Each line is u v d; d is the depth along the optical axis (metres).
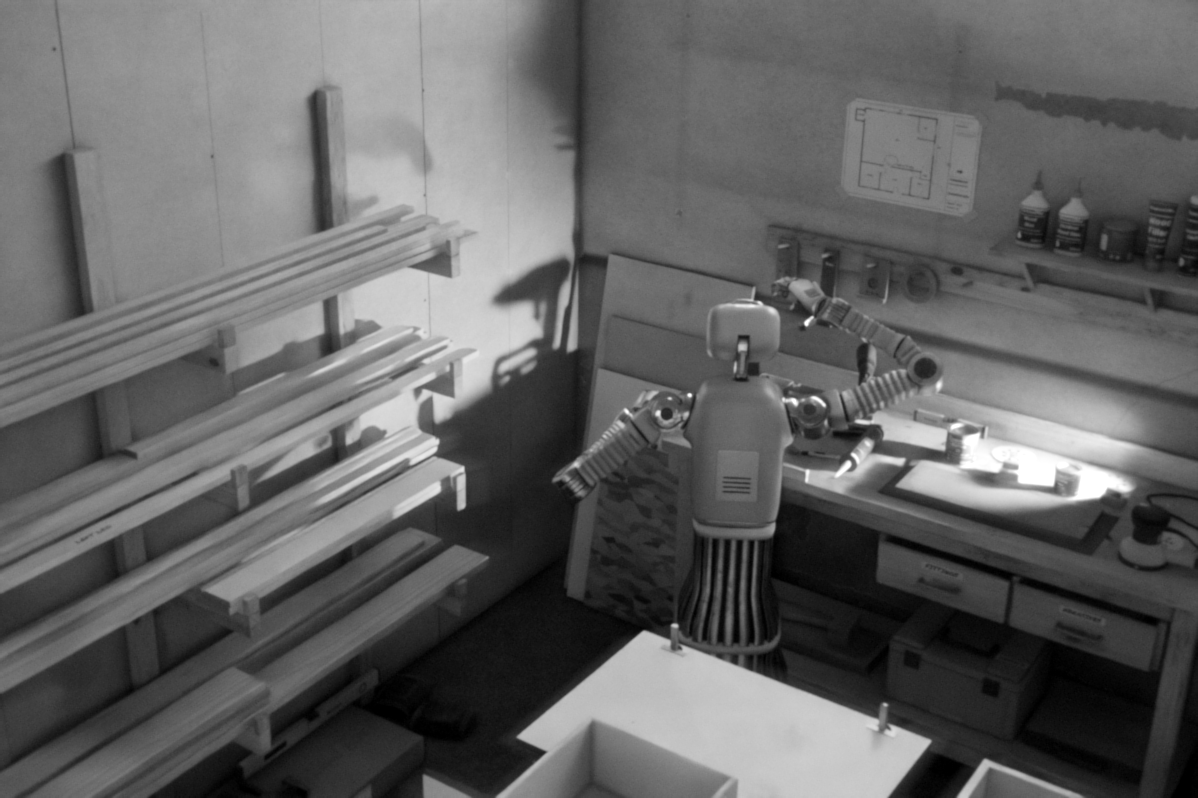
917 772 4.466
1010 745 4.268
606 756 2.954
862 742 3.122
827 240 4.609
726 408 3.824
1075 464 4.174
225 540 3.859
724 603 4.009
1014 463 4.237
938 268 4.429
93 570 3.711
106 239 3.455
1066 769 4.172
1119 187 4.069
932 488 4.142
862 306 4.637
